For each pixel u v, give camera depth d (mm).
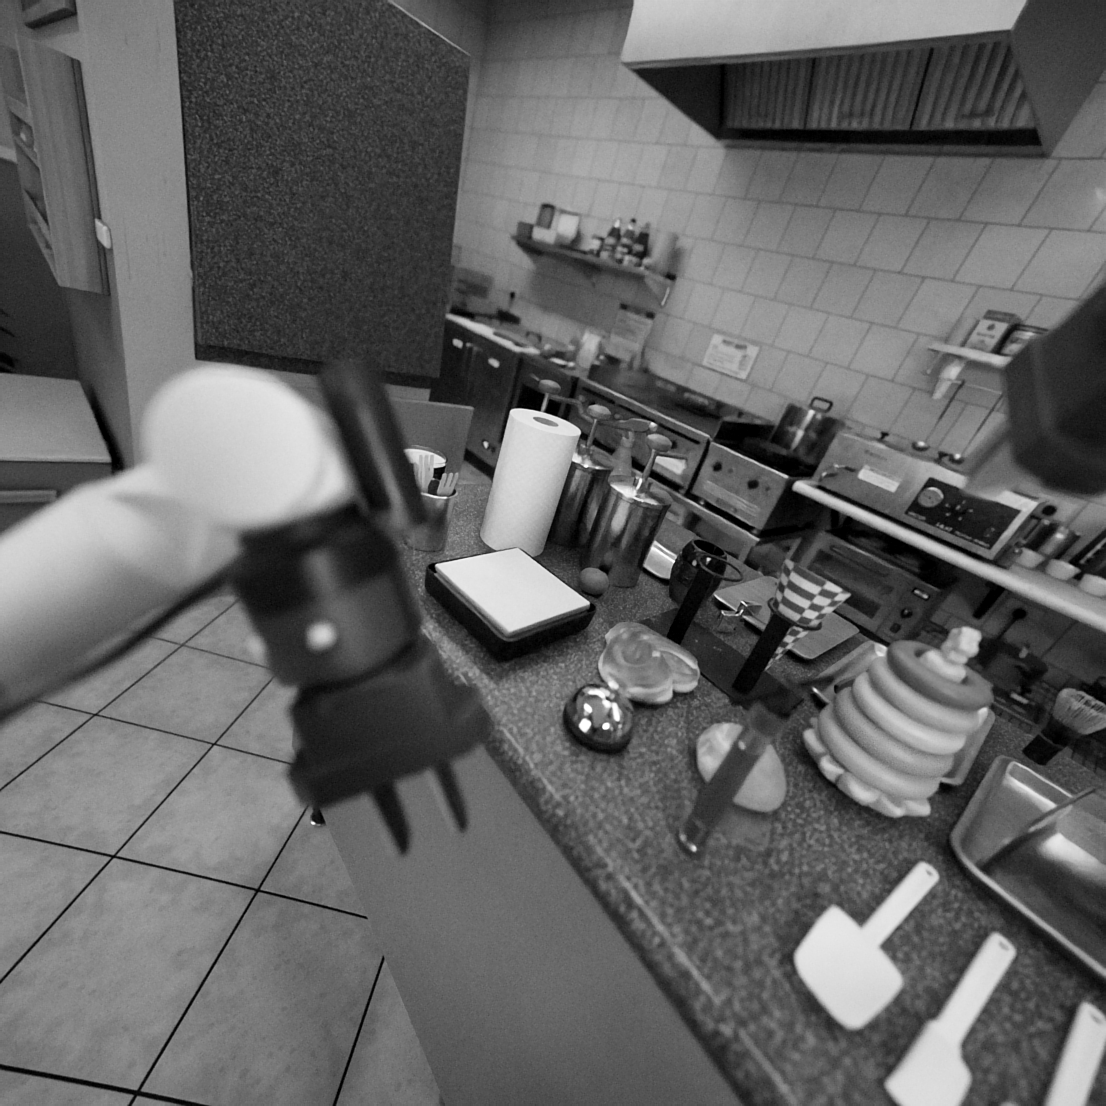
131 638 289
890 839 604
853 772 609
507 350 3332
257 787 1365
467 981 731
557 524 1007
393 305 1757
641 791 558
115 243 1319
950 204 2262
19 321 2476
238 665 1685
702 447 2467
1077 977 526
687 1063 460
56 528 251
